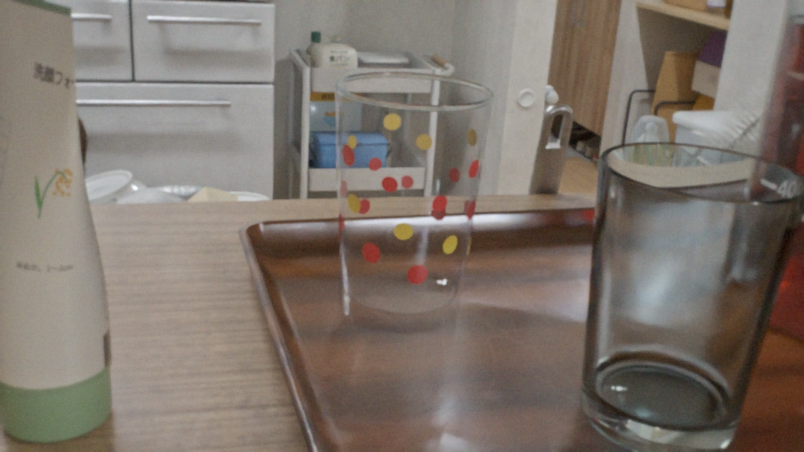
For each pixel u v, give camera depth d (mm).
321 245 472
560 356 378
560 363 372
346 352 370
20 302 285
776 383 368
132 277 437
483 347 381
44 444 305
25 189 277
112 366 356
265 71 2234
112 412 326
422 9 2993
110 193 967
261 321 402
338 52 2642
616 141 4362
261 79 2239
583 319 414
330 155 2736
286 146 3042
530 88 2588
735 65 1542
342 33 2953
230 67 2208
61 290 285
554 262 478
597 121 4529
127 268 447
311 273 444
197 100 2178
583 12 4644
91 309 296
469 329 397
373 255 374
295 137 3039
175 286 431
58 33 258
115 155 2213
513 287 443
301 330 385
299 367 347
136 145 2218
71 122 263
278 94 2971
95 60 2121
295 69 2956
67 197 272
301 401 304
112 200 879
